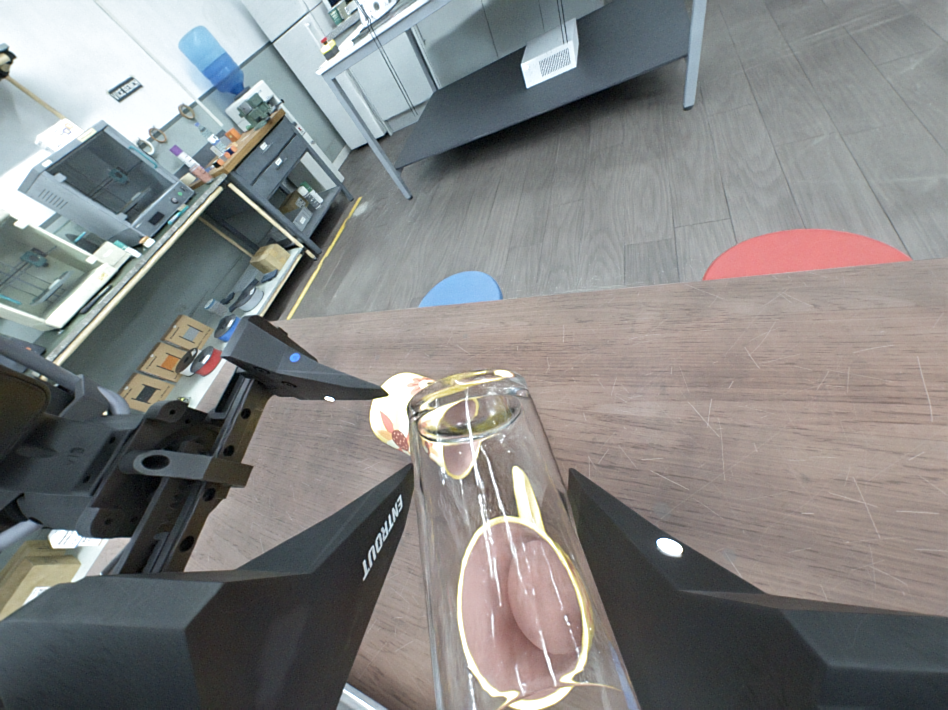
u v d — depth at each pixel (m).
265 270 2.442
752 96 1.435
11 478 0.115
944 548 0.182
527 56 1.907
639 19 1.807
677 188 1.346
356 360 0.505
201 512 0.143
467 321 0.443
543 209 1.662
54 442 0.126
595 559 0.090
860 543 0.196
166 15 2.340
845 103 1.208
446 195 2.202
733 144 1.339
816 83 1.317
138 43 2.194
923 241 0.875
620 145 1.661
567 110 2.088
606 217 1.437
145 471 0.129
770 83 1.429
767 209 1.121
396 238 2.192
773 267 0.583
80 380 0.173
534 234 1.590
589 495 0.093
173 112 2.362
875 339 0.243
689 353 0.295
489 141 2.348
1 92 1.720
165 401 0.145
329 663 0.067
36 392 0.118
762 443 0.240
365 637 0.289
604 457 0.281
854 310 0.258
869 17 1.378
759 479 0.230
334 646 0.069
